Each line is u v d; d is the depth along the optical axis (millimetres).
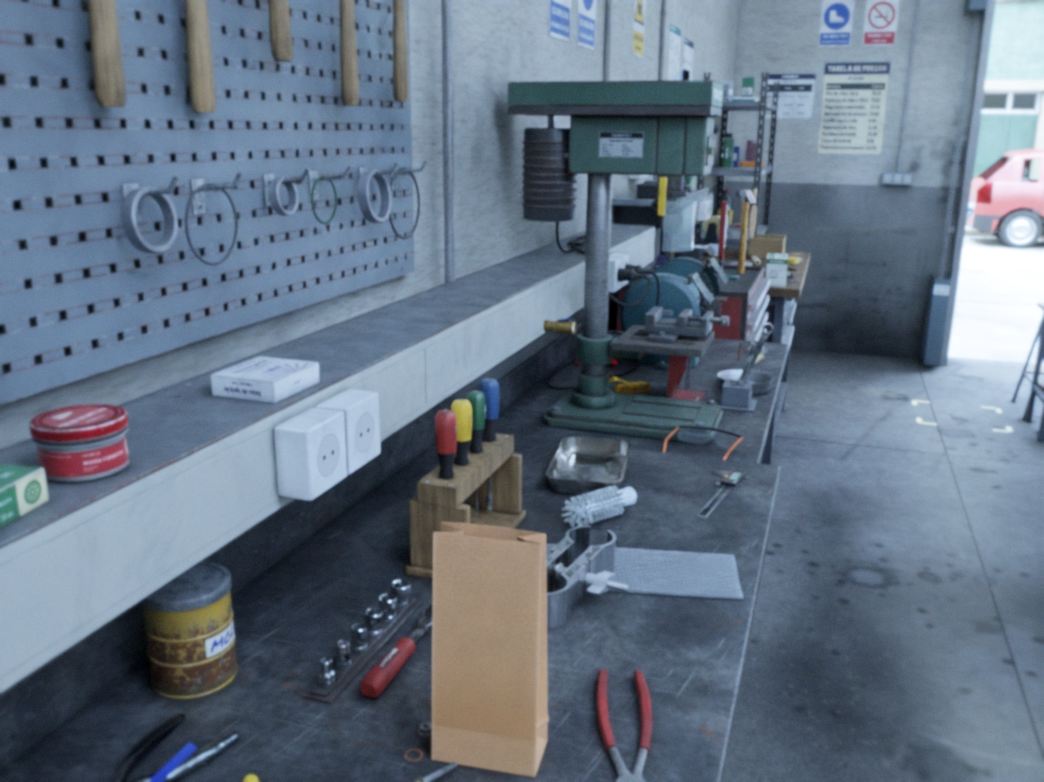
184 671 1021
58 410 845
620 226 3069
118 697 1033
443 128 1735
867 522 3708
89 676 1018
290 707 1019
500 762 917
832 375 5973
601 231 2094
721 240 3615
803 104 6232
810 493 4005
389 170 1465
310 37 1303
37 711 951
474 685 906
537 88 1997
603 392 2196
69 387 970
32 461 860
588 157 2027
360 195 1448
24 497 740
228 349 1226
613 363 2715
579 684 1066
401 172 1580
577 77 2678
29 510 747
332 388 1144
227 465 951
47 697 962
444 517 1290
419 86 1696
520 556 866
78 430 792
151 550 852
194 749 917
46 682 959
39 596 729
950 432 4841
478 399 1381
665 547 1422
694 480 1697
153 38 1009
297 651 1129
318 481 1043
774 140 5789
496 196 2136
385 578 1316
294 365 1116
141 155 1010
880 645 2811
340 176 1327
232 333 1231
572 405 2214
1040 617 2978
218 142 1133
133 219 965
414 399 1379
